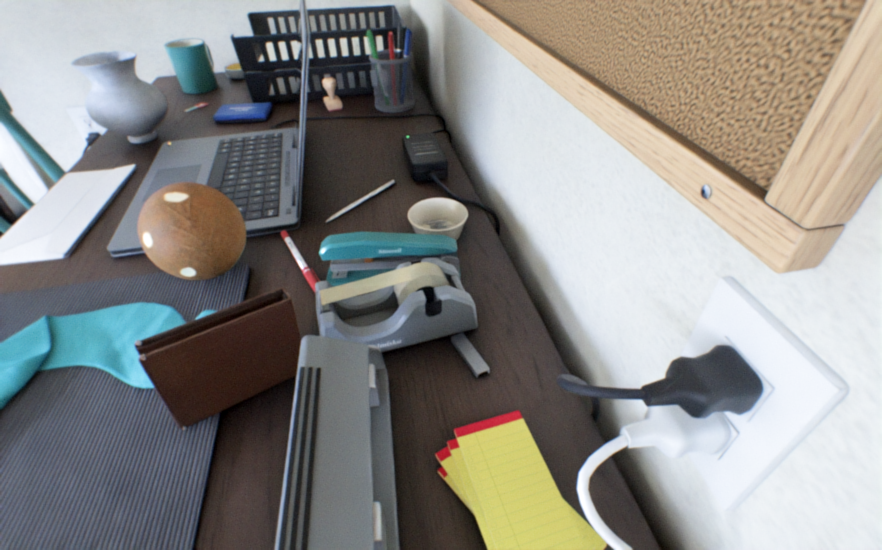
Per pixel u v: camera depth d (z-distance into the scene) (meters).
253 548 0.295
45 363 0.408
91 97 0.725
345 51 0.979
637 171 0.292
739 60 0.191
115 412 0.370
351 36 0.890
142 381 0.387
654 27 0.240
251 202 0.607
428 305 0.396
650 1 0.240
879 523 0.172
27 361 0.392
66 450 0.345
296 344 0.380
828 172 0.152
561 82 0.337
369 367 0.352
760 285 0.210
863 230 0.162
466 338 0.424
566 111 0.378
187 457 0.340
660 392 0.214
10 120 0.783
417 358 0.415
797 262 0.175
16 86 1.074
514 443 0.331
